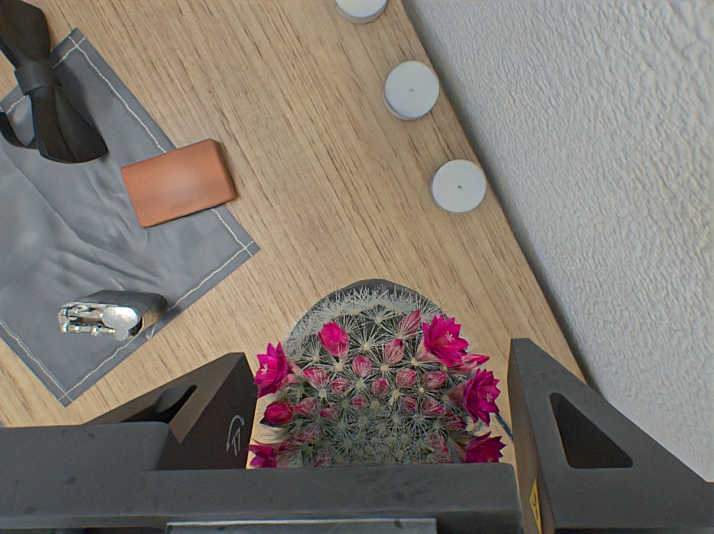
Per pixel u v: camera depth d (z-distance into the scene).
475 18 0.308
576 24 0.211
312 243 0.425
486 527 0.082
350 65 0.407
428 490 0.081
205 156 0.397
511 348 0.133
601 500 0.102
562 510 0.101
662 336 0.279
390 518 0.081
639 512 0.100
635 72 0.190
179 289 0.430
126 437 0.094
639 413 0.382
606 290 0.323
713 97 0.160
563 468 0.107
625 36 0.185
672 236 0.221
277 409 0.131
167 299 0.431
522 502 0.132
